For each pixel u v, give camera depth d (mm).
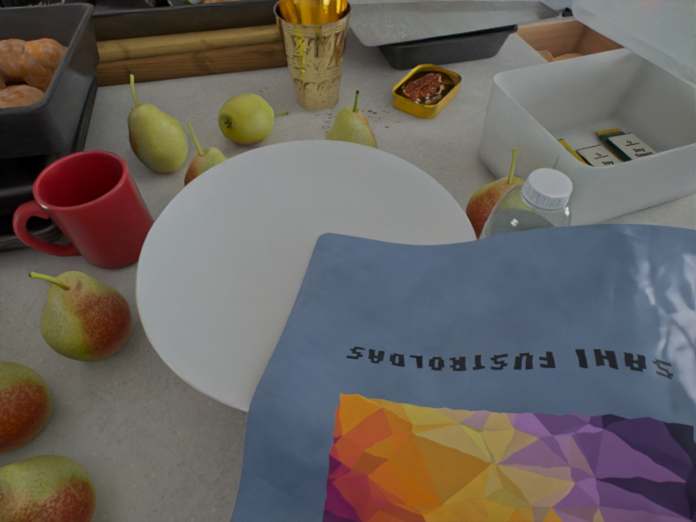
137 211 415
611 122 596
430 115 603
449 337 272
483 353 250
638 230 272
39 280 433
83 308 326
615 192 426
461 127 596
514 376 235
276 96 642
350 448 238
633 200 459
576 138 575
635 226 276
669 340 223
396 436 239
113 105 627
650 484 183
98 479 320
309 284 315
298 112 617
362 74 683
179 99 637
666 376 208
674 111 525
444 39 648
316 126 596
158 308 295
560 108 548
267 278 329
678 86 514
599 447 198
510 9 672
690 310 240
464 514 216
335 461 238
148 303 295
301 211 373
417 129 593
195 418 349
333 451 239
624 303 237
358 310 297
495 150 505
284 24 520
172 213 348
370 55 721
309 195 383
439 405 243
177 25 651
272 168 393
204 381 260
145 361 379
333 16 581
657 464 186
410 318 292
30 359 380
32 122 392
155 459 329
